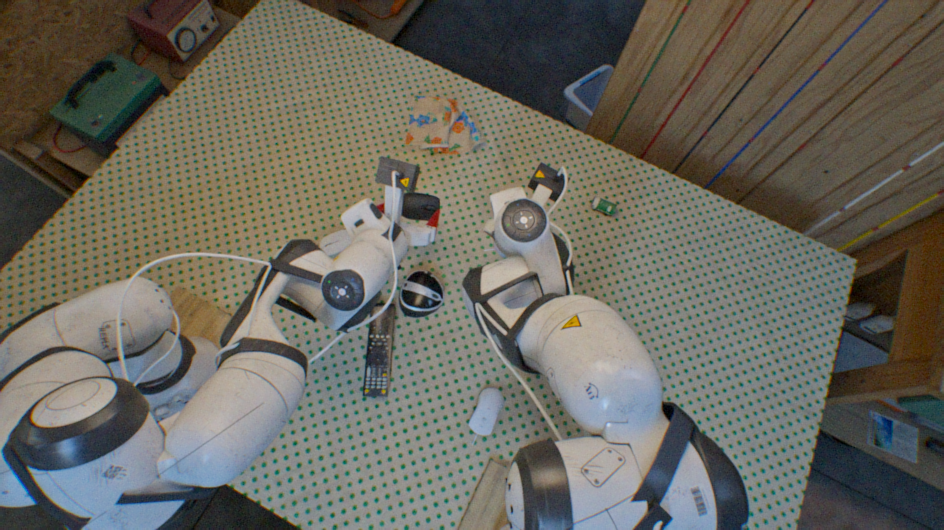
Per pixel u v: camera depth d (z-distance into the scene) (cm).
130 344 72.8
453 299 116.2
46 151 154.7
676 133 162.9
